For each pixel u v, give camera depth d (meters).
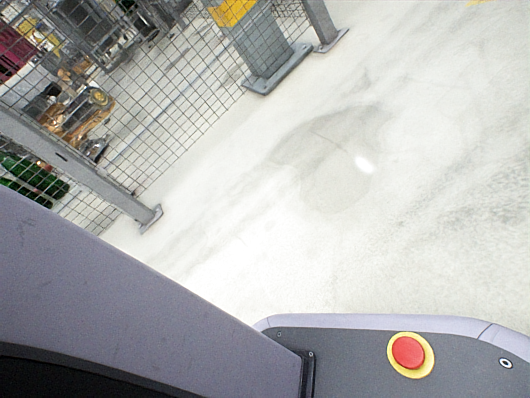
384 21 1.323
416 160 0.846
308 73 1.448
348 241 0.820
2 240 0.203
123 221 1.686
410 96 0.994
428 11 1.189
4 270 0.202
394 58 1.147
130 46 5.542
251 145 1.380
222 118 1.718
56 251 0.223
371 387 0.391
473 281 0.621
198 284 1.059
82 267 0.234
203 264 1.103
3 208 0.207
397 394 0.374
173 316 0.287
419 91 0.984
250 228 1.069
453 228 0.694
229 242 1.090
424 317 0.405
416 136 0.891
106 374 0.233
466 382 0.351
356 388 0.399
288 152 1.192
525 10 0.945
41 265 0.215
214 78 2.158
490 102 0.826
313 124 1.202
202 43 2.867
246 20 1.444
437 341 0.380
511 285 0.591
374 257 0.756
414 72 1.046
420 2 1.250
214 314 0.326
